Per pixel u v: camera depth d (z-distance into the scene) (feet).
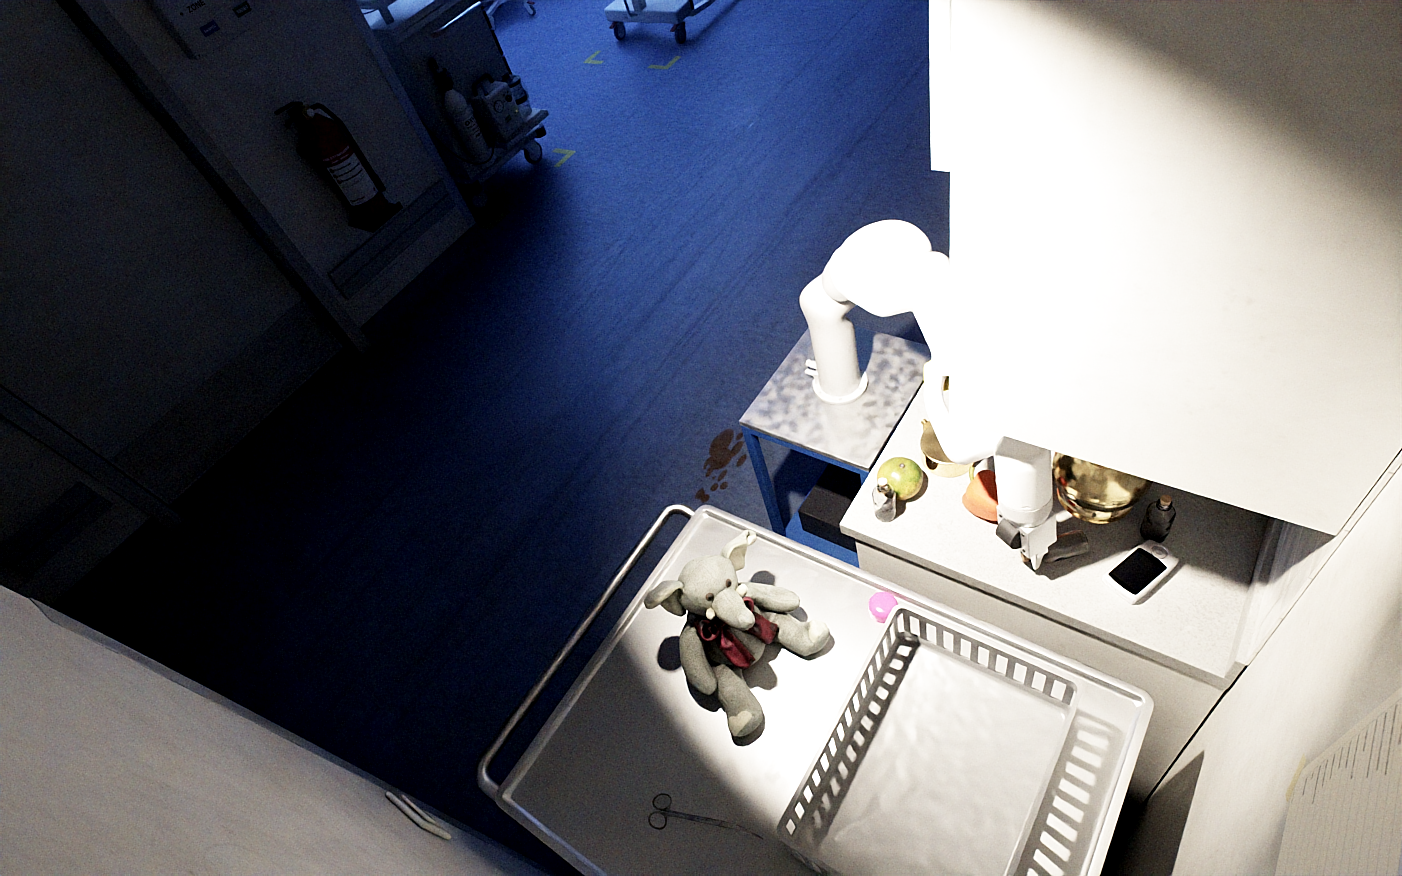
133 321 9.598
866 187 11.527
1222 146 1.930
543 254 12.388
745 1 16.765
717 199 12.226
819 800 3.548
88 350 9.315
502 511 9.181
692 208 12.228
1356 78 1.694
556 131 14.968
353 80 10.495
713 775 3.739
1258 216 2.007
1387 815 1.540
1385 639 1.898
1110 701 3.537
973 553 4.257
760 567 4.398
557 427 9.850
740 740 3.814
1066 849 3.223
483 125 12.792
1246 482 2.677
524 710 4.230
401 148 11.369
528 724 7.414
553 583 8.369
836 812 3.502
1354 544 2.469
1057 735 3.490
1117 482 3.919
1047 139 2.161
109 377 9.574
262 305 10.811
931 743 3.592
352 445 10.556
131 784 1.533
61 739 1.510
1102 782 3.344
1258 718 2.877
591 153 14.098
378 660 8.266
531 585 8.419
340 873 1.931
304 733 7.916
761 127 13.296
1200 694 3.822
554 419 9.954
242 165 9.697
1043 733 3.509
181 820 1.534
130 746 1.740
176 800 1.619
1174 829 3.761
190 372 10.311
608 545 8.517
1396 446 2.278
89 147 8.750
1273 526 3.771
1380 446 2.304
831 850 3.411
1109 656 4.029
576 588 8.261
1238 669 3.471
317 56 10.028
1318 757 2.050
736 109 13.887
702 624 3.784
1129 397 2.682
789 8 16.033
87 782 1.403
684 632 3.915
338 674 8.271
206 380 10.503
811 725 3.781
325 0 9.904
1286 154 1.868
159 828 1.426
